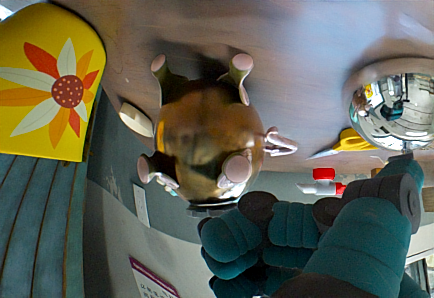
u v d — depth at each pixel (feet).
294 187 1.657
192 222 0.899
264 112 0.529
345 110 0.459
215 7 0.192
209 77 0.325
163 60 0.175
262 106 0.494
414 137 0.433
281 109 0.530
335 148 0.874
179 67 0.258
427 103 0.403
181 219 0.821
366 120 0.416
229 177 0.216
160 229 0.551
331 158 1.233
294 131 0.709
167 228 0.641
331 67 0.397
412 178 0.186
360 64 0.404
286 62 0.353
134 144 0.549
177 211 0.819
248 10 0.223
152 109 0.329
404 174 0.169
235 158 0.232
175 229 0.720
